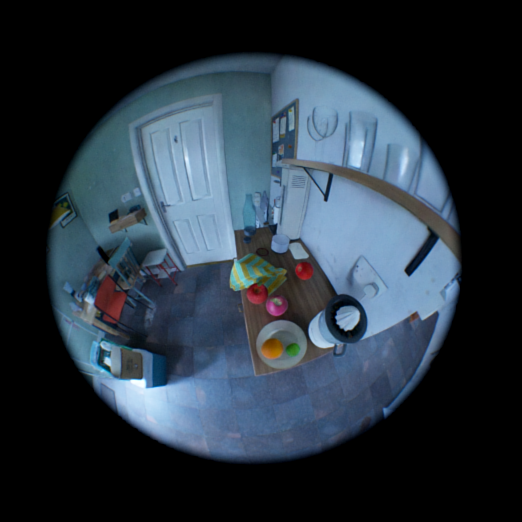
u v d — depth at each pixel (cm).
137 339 89.0
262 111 57.3
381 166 15.8
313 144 38.7
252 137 76.3
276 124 59.5
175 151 74.5
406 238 15.1
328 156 34.0
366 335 27.4
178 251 156.1
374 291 24.7
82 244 63.3
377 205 22.2
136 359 48.5
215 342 103.8
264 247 69.1
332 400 48.7
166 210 114.9
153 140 57.6
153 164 75.1
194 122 59.0
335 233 44.3
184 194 108.9
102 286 54.5
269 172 103.4
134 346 81.1
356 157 22.4
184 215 125.6
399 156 8.9
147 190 85.1
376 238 25.3
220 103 45.9
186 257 169.7
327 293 46.6
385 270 22.9
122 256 84.1
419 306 10.3
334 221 43.4
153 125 45.3
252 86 35.6
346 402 41.3
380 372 50.1
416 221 11.2
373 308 26.6
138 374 40.7
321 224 52.6
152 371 54.9
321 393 58.1
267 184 112.3
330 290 47.5
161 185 94.5
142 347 83.8
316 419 36.6
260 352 31.3
